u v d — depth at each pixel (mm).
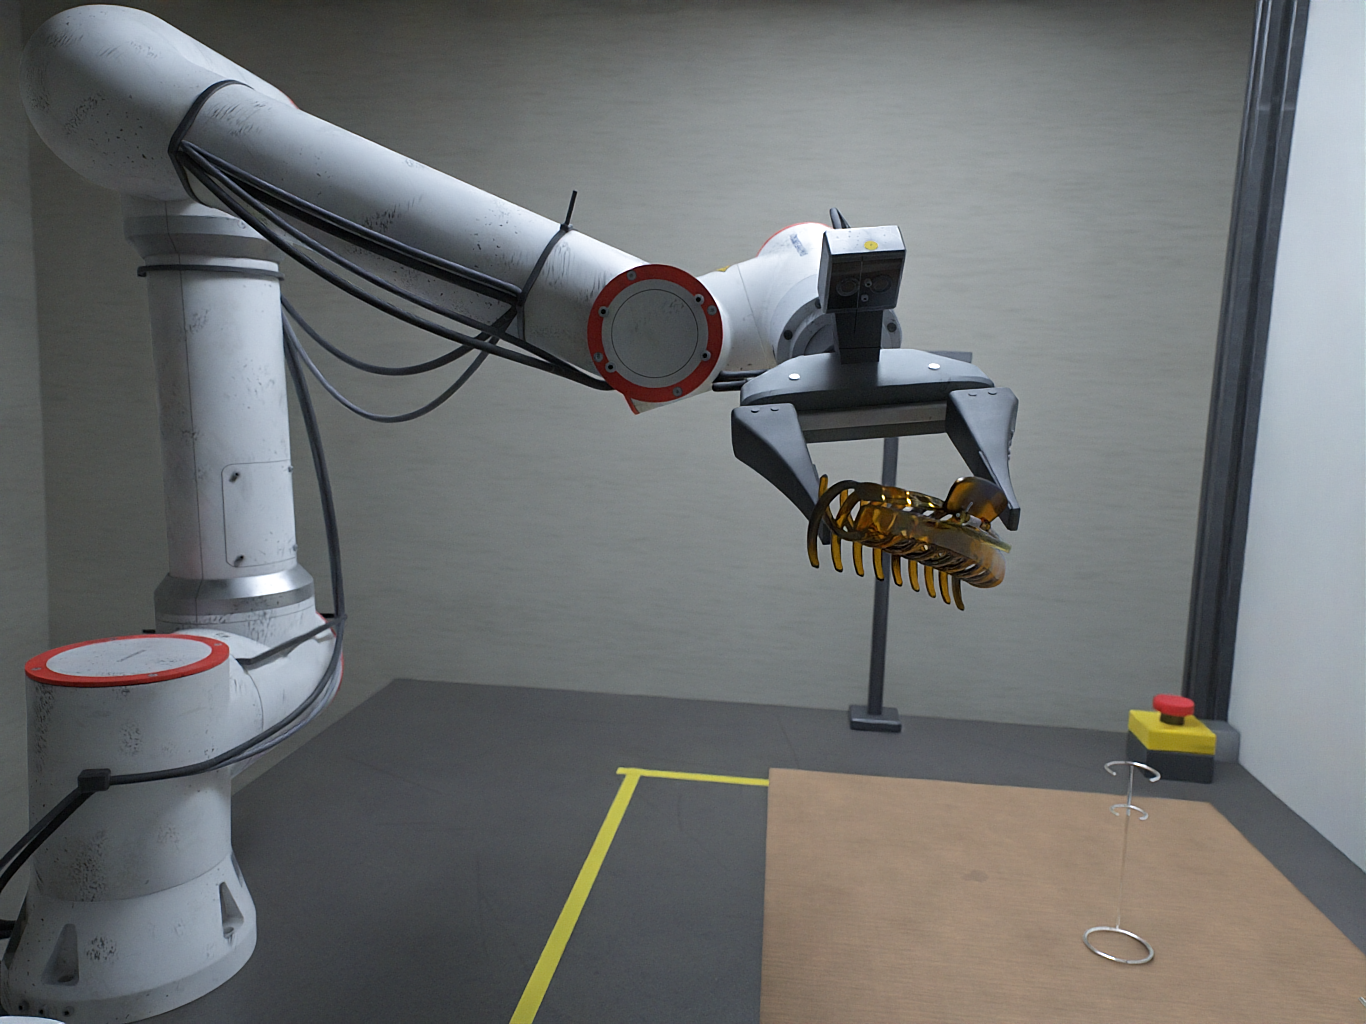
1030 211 1533
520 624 1715
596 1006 680
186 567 786
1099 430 1555
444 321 1674
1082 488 1568
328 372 1710
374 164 614
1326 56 1078
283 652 803
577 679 1713
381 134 1653
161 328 768
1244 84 1477
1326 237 1051
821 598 1641
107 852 651
